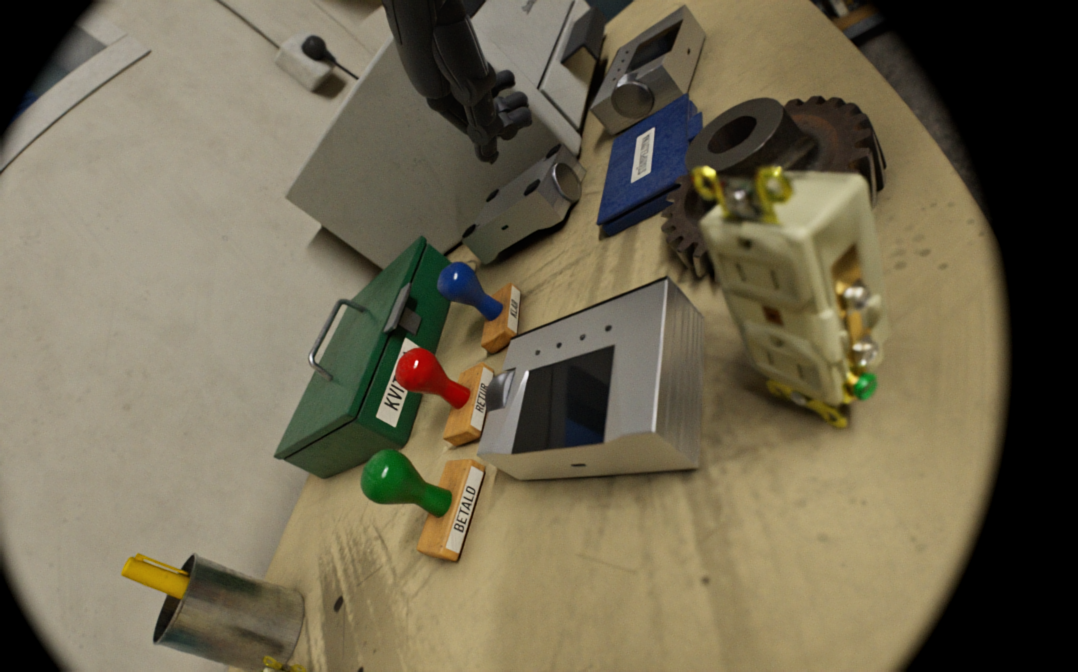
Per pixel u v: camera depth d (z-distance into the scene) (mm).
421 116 452
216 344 548
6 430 376
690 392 193
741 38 344
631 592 177
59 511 390
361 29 926
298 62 732
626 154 347
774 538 148
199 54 647
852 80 226
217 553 476
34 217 442
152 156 557
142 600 414
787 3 318
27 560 354
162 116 581
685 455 177
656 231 295
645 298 209
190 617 309
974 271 135
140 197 533
